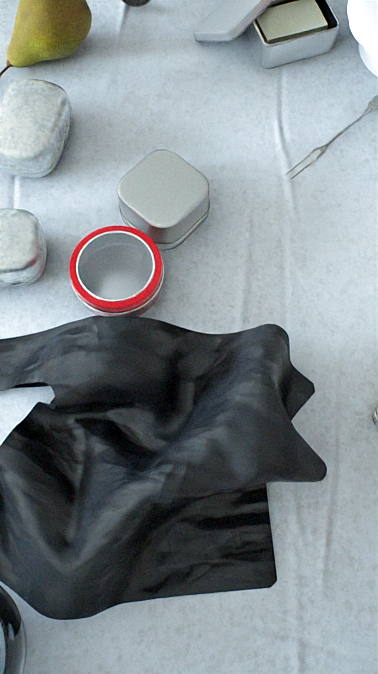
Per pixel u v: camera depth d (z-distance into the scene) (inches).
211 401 21.09
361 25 25.94
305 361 22.97
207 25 27.60
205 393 21.77
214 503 21.12
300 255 24.47
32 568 19.50
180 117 26.79
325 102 27.00
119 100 27.12
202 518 20.95
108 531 18.58
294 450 19.30
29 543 19.51
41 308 23.78
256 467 18.83
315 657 19.61
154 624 19.97
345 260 24.38
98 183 25.68
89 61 27.88
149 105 27.02
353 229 24.85
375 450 21.83
